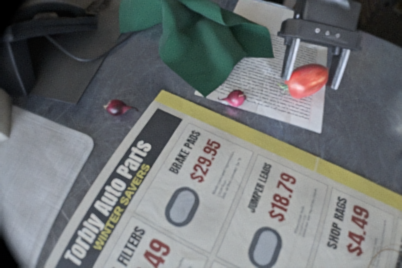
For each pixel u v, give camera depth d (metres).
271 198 0.262
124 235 0.236
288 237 0.242
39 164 0.270
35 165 0.269
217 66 0.350
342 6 0.248
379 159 0.296
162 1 0.344
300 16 0.263
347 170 0.287
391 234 0.244
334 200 0.264
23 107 0.312
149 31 0.392
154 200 0.254
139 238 0.235
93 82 0.336
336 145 0.303
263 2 0.447
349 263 0.229
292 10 0.440
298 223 0.249
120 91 0.330
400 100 0.348
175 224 0.243
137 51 0.368
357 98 0.343
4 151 0.275
